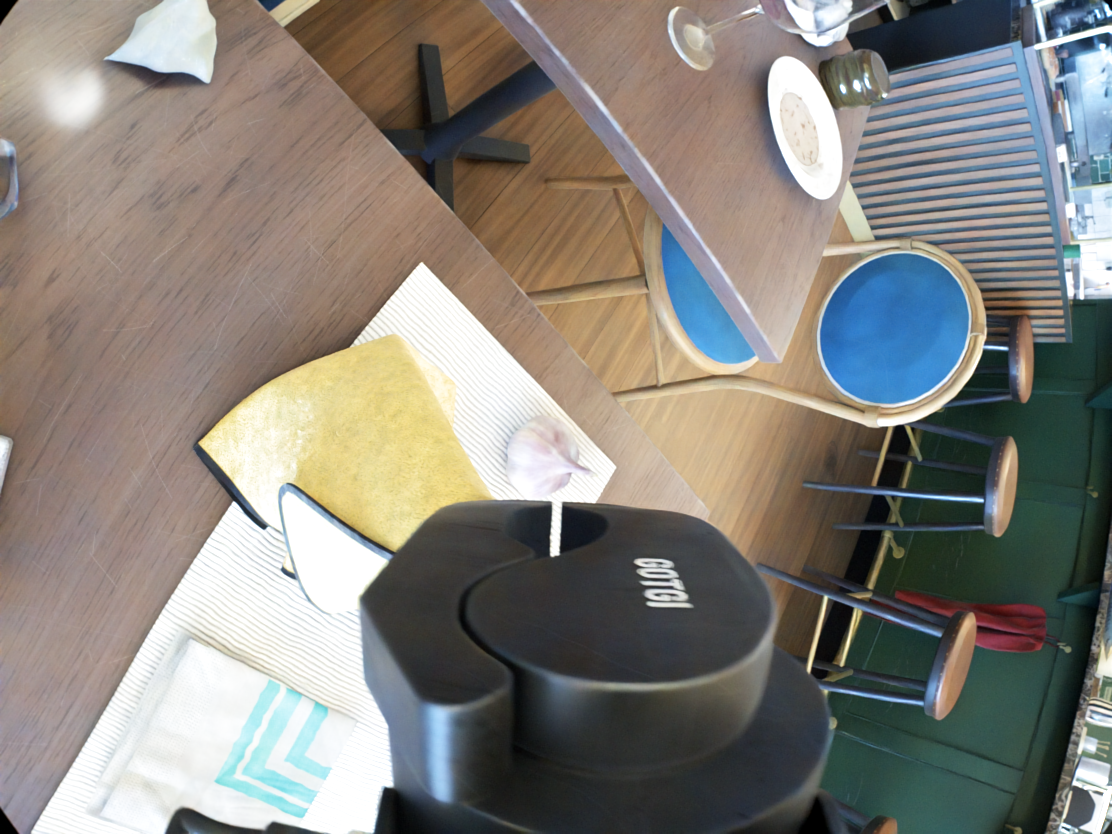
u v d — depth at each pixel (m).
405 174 0.369
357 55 1.033
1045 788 1.386
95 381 0.261
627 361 1.531
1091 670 1.347
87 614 0.258
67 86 0.230
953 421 2.528
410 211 0.374
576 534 0.146
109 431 0.268
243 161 0.303
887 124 1.808
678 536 0.114
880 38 1.829
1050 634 1.668
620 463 0.503
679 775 0.061
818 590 1.793
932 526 1.965
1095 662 1.351
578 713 0.061
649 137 0.506
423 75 1.099
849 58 0.675
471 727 0.055
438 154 1.101
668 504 0.544
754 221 0.612
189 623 0.295
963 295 0.888
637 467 0.516
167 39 0.240
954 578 2.098
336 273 0.346
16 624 0.231
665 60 0.517
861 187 2.114
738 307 0.613
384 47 1.066
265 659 0.324
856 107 0.728
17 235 0.225
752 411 1.897
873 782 1.804
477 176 1.229
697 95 0.548
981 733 1.644
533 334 0.440
